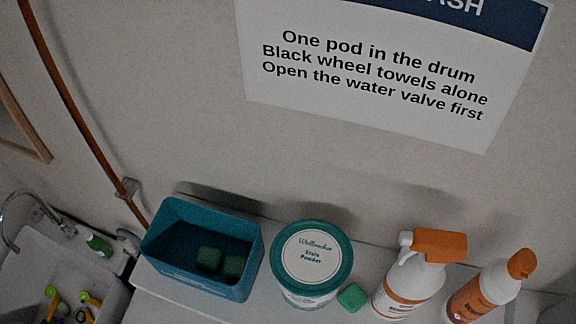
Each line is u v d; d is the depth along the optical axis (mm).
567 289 549
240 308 543
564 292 563
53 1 358
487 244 506
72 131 630
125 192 679
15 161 973
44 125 657
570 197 362
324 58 332
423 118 351
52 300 1205
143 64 418
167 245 597
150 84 446
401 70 315
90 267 1163
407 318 525
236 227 570
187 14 338
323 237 478
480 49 265
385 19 278
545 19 214
